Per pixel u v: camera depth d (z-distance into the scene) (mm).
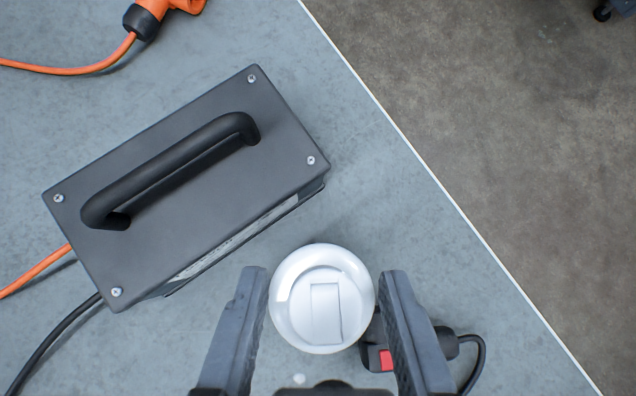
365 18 1202
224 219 209
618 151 1168
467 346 286
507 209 1115
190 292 282
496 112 1168
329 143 308
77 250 202
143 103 306
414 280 292
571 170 1148
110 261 202
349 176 304
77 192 208
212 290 283
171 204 209
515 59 1205
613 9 1258
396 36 1196
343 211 299
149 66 311
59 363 268
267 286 141
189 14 322
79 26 314
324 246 149
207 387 89
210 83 312
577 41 1229
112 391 267
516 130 1161
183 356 273
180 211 209
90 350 271
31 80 304
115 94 306
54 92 303
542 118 1173
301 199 282
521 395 281
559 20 1239
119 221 193
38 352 245
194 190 211
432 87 1172
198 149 174
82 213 167
